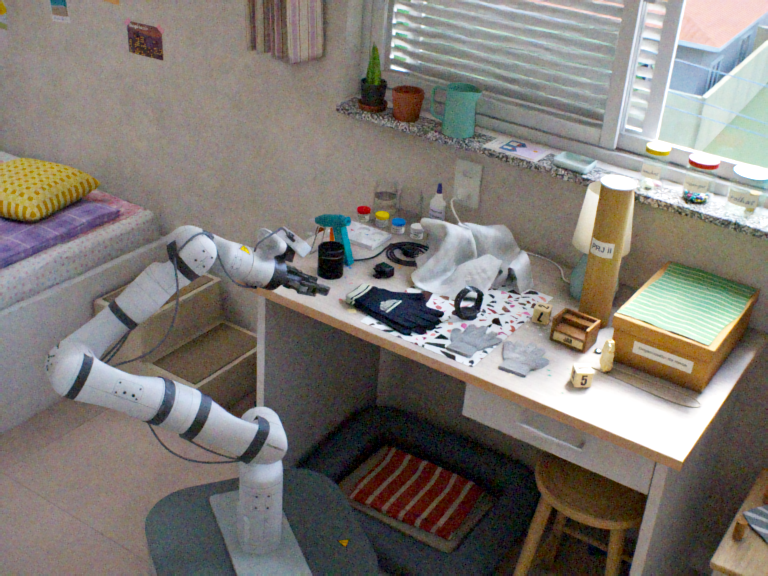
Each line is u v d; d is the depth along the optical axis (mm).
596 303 2279
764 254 2301
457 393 2963
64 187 3183
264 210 3129
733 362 2226
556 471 2311
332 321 2276
